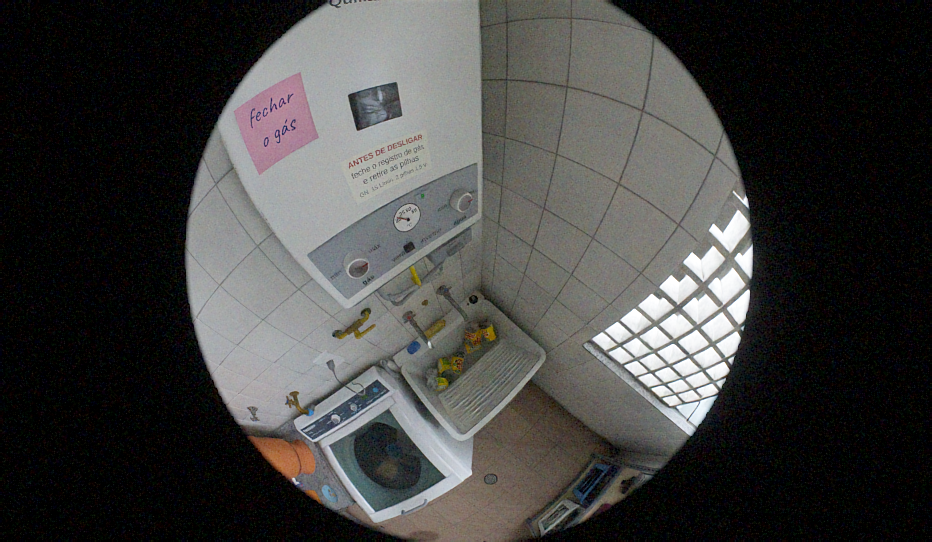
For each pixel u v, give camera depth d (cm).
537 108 31.7
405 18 9.2
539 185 44.2
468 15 12.0
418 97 17.6
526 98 31.8
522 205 52.7
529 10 15.2
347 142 15.5
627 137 21.5
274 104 7.2
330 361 49.6
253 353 25.0
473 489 76.2
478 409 69.5
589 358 62.2
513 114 36.9
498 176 53.4
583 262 45.4
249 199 16.7
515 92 32.5
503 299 96.0
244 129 6.0
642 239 28.6
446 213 33.0
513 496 68.2
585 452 85.2
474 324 99.3
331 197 17.7
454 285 86.7
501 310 105.8
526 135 38.2
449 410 74.0
